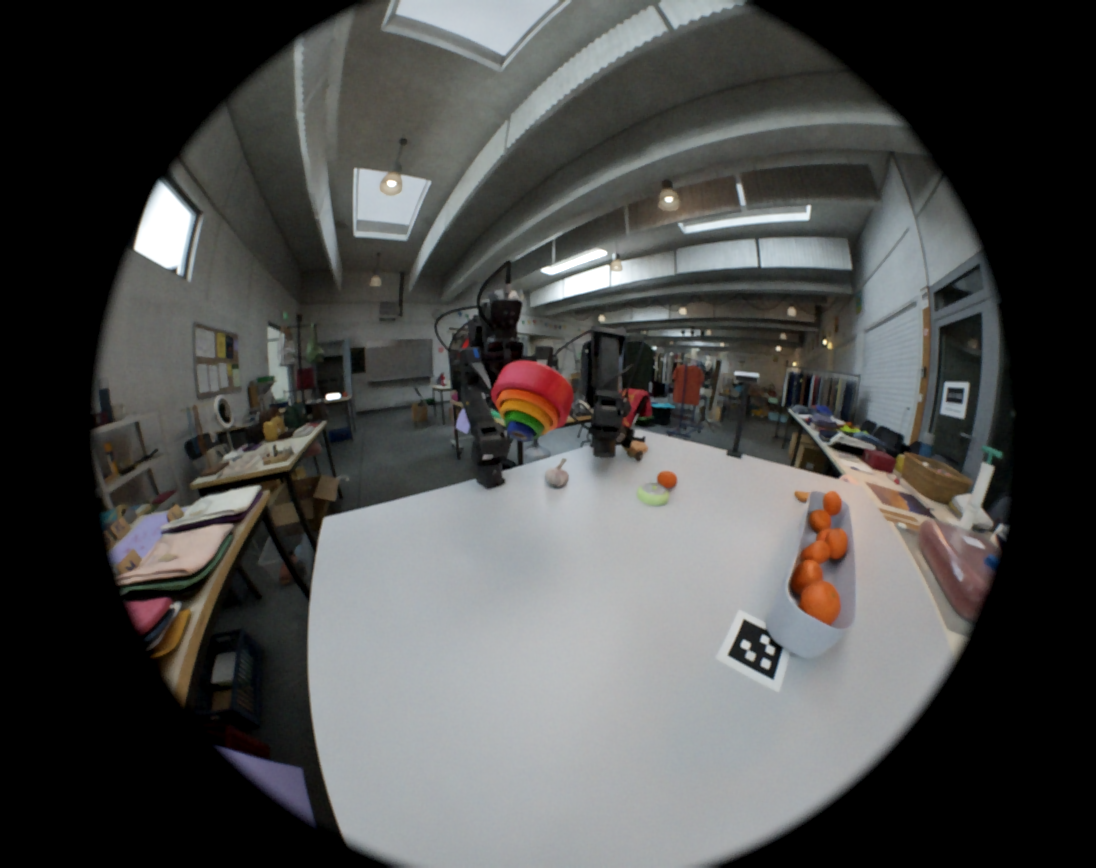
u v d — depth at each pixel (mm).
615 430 623
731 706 97
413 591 243
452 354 635
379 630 175
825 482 473
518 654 183
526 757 82
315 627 143
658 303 6964
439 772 56
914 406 814
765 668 119
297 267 3093
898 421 1118
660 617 220
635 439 675
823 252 1974
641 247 4566
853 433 1187
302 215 1823
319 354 1488
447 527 388
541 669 167
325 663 110
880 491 435
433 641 182
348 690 97
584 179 2099
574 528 407
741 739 63
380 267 4794
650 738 91
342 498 1669
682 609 226
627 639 198
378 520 375
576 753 86
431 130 1333
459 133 1484
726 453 755
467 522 409
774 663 119
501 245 3494
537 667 169
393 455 2797
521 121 1174
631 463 705
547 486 563
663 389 6116
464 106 1102
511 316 335
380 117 901
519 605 247
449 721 103
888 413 1347
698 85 644
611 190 1970
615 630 211
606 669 165
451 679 144
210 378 954
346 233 2868
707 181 1901
